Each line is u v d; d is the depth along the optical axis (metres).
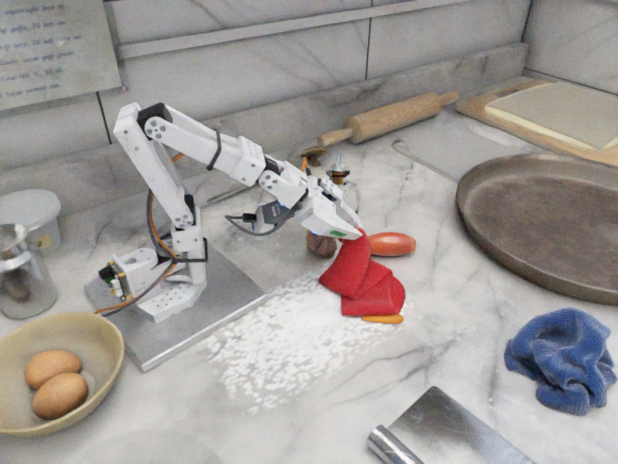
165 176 0.516
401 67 1.172
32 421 0.492
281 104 0.987
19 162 0.762
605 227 0.790
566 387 0.504
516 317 0.625
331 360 0.565
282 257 0.722
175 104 0.871
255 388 0.534
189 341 0.575
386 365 0.561
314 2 0.940
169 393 0.528
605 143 0.976
